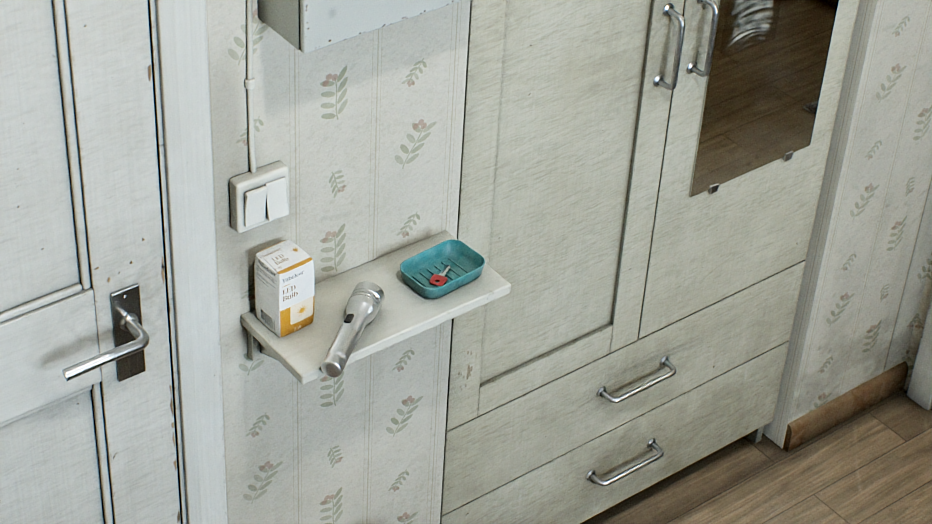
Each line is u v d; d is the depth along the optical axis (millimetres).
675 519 3681
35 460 2559
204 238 2495
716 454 3833
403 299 2679
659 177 3121
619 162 3044
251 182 2480
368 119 2587
